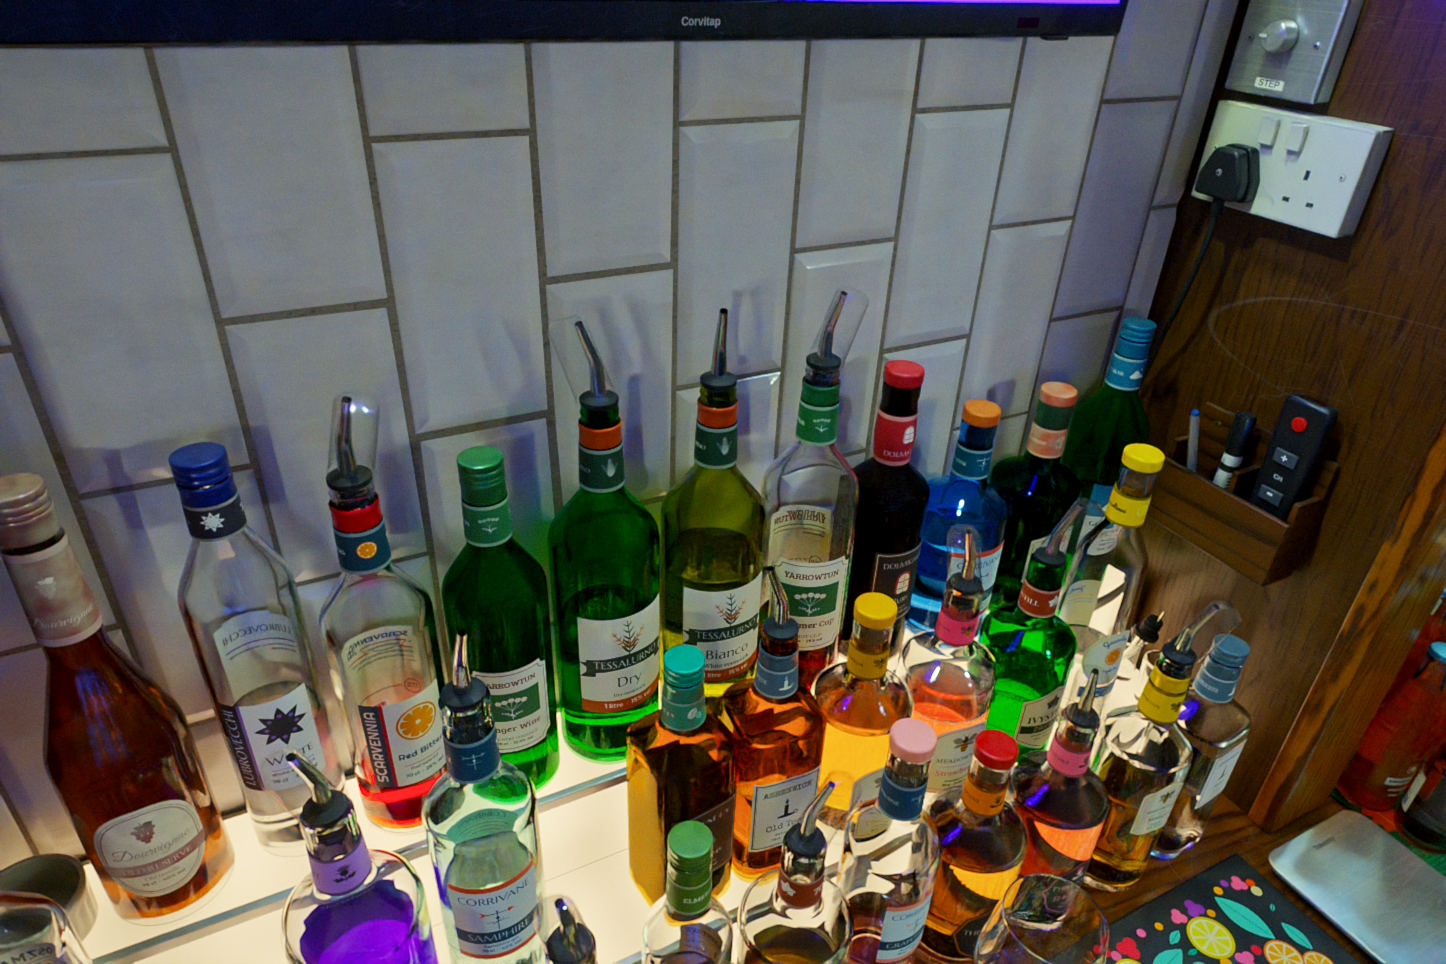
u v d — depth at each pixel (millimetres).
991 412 841
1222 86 863
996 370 912
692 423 769
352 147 555
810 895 683
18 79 467
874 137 719
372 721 657
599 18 540
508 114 585
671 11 557
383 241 591
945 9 643
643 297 691
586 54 590
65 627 540
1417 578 826
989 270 847
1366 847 960
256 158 533
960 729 835
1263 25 796
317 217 562
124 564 608
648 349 715
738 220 698
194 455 554
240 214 542
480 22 513
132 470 583
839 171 719
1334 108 782
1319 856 948
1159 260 947
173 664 657
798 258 742
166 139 511
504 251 626
